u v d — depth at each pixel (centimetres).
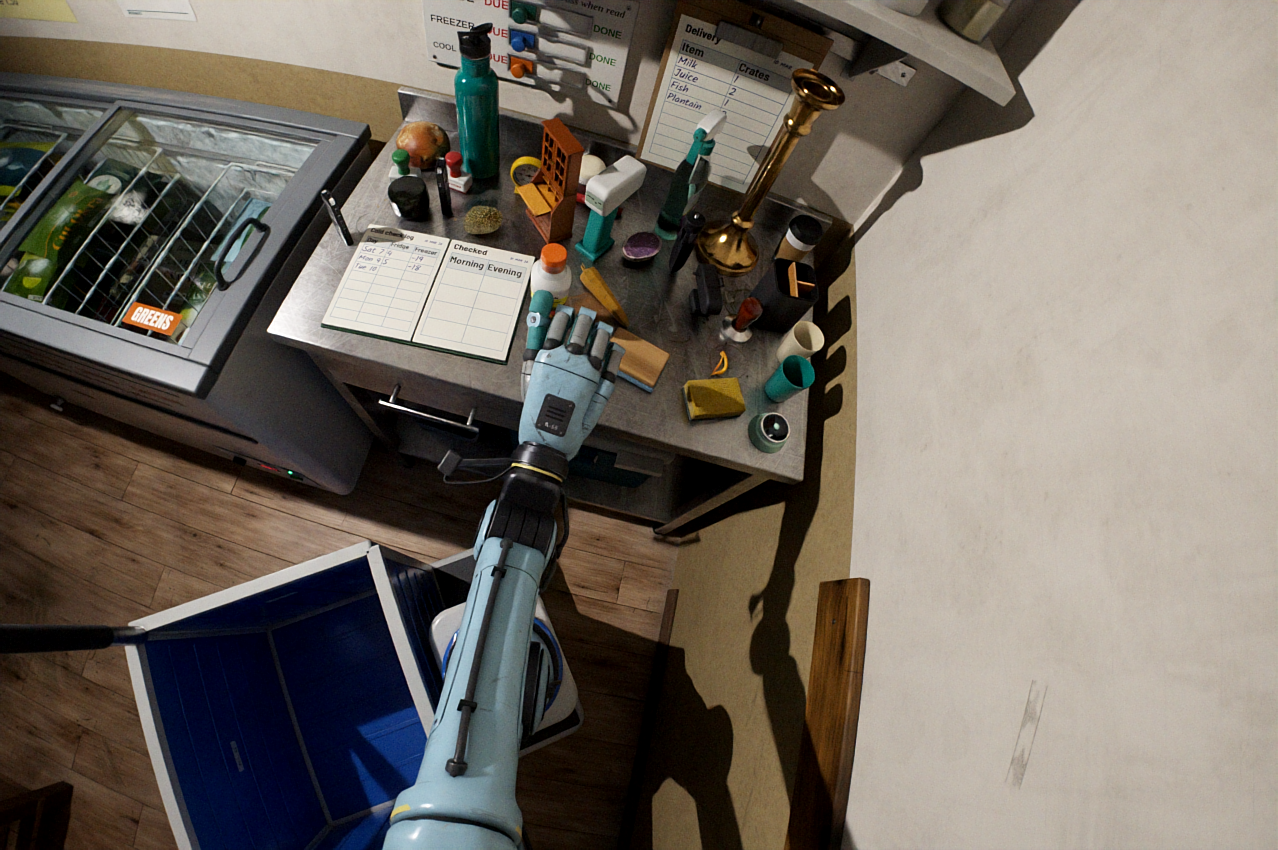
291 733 97.3
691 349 81.1
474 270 76.6
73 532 114.5
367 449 133.2
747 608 95.0
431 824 22.1
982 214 55.1
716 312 78.2
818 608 67.6
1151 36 32.1
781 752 67.3
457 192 82.5
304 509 135.6
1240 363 24.3
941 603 47.8
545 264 61.6
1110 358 35.0
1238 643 20.8
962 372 53.9
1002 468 44.7
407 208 75.0
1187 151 29.1
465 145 77.0
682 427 75.8
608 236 81.9
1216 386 25.8
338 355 69.2
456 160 76.3
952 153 63.4
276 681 100.8
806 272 80.8
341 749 100.4
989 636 40.5
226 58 76.3
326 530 135.1
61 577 109.4
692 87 69.9
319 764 98.1
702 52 64.3
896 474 61.9
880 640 55.4
